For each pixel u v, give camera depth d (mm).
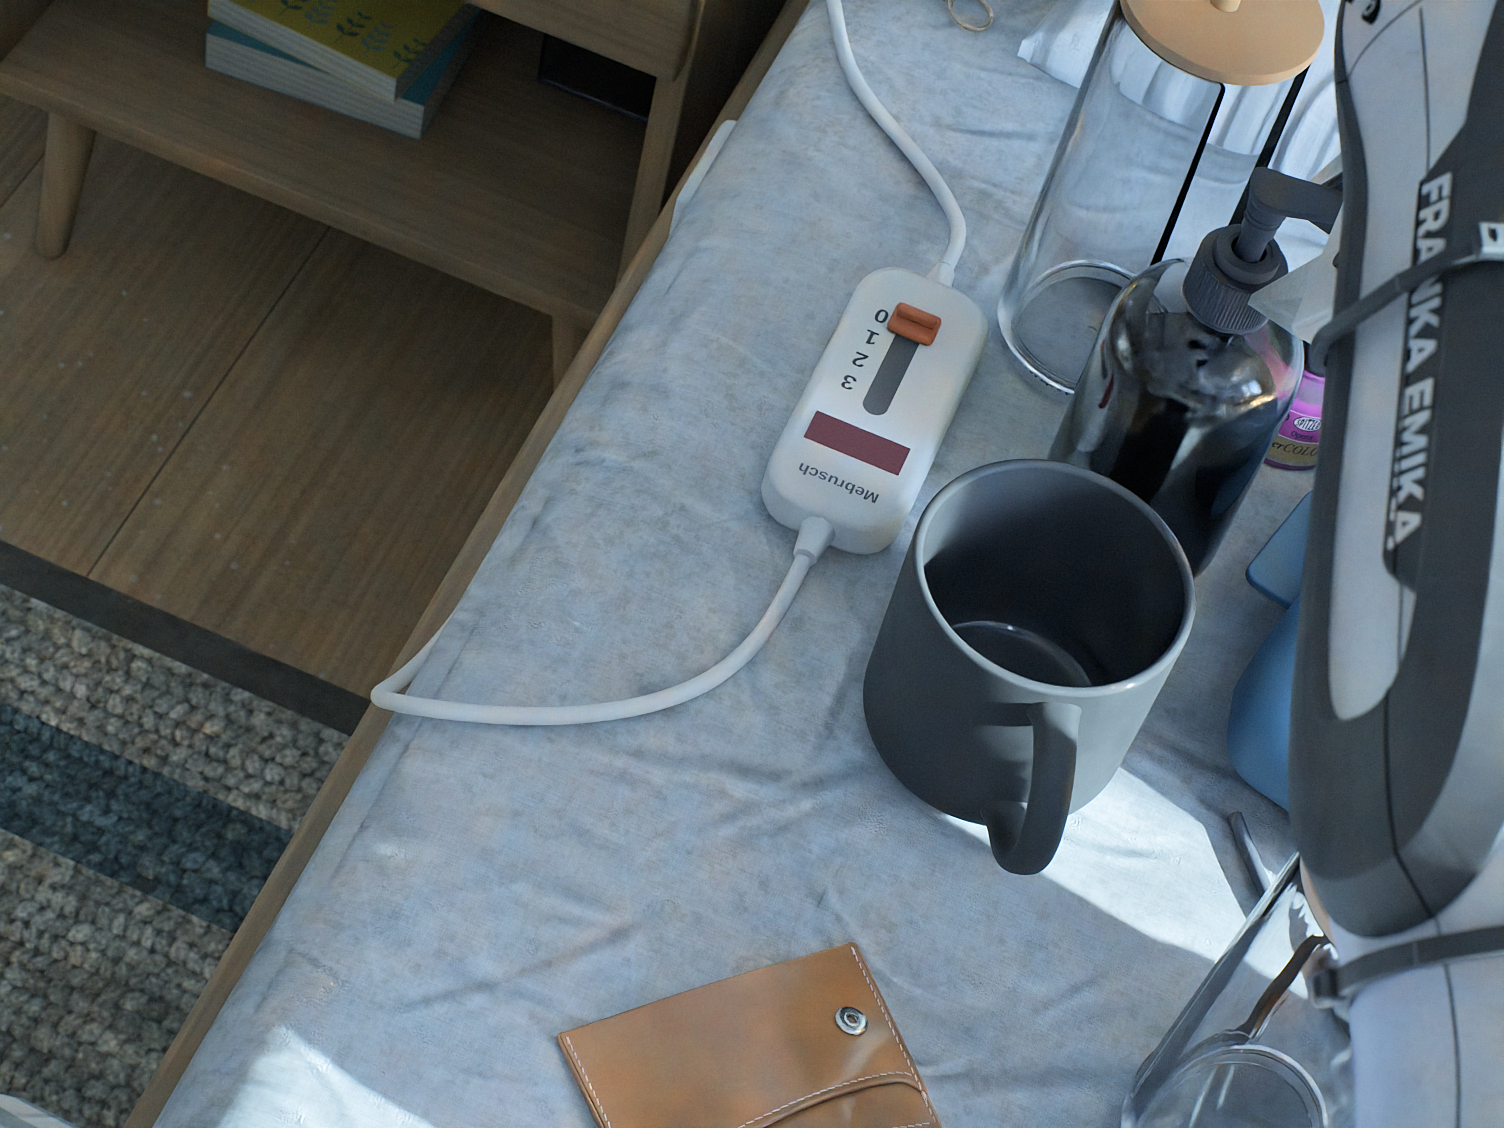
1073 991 880
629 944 864
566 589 942
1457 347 496
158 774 1506
